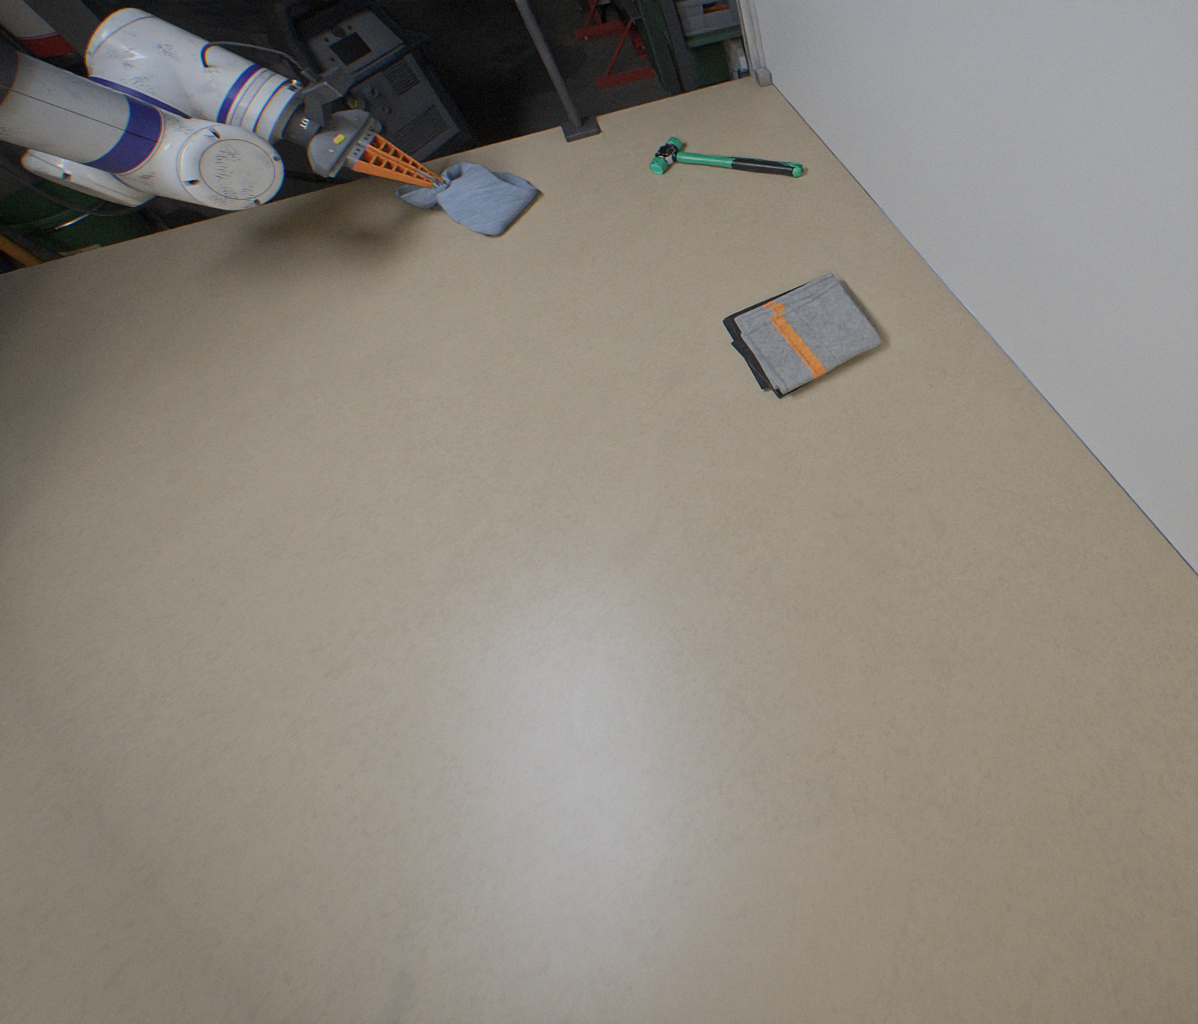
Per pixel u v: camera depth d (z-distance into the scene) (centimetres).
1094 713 53.8
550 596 60.6
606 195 103.4
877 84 83.6
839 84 95.8
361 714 54.1
